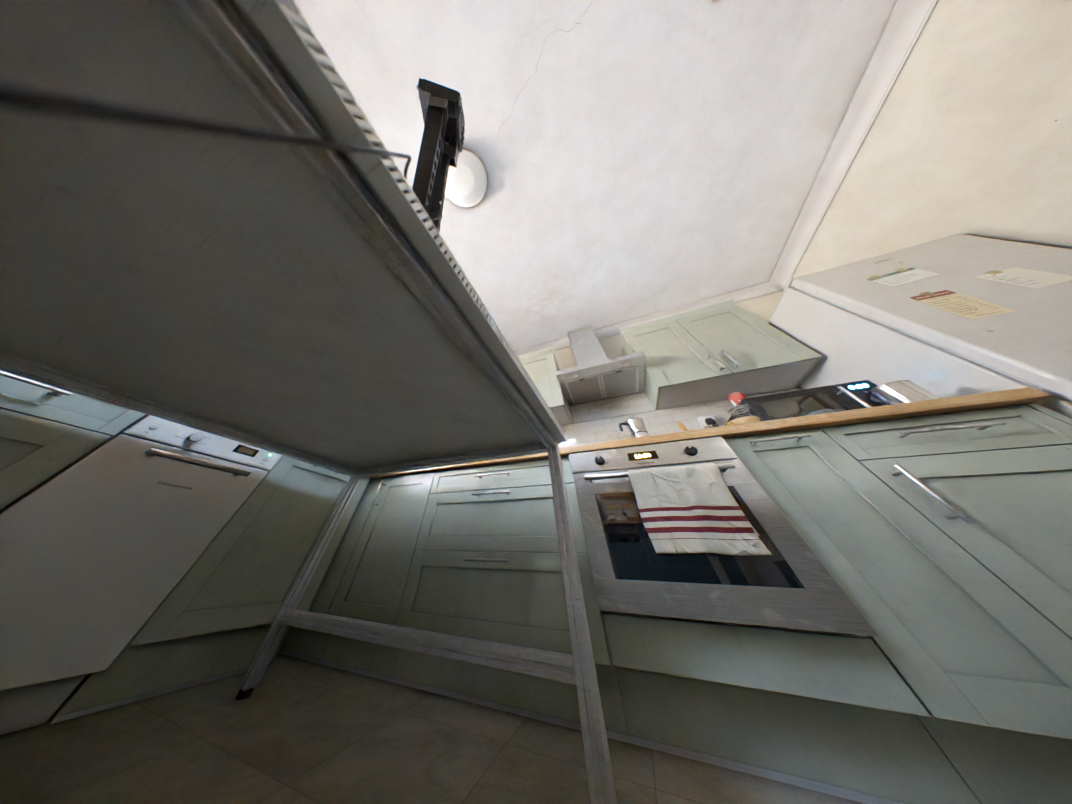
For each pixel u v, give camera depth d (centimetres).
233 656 86.2
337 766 49.4
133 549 70.8
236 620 85.3
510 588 85.4
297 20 20.8
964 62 97.2
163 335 50.9
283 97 21.9
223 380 63.6
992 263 93.6
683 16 107.0
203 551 82.3
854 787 46.5
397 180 29.2
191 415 79.1
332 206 31.3
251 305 44.2
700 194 157.8
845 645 53.8
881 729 49.1
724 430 91.0
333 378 61.6
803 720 52.7
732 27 108.9
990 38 91.0
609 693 64.9
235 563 89.4
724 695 58.3
